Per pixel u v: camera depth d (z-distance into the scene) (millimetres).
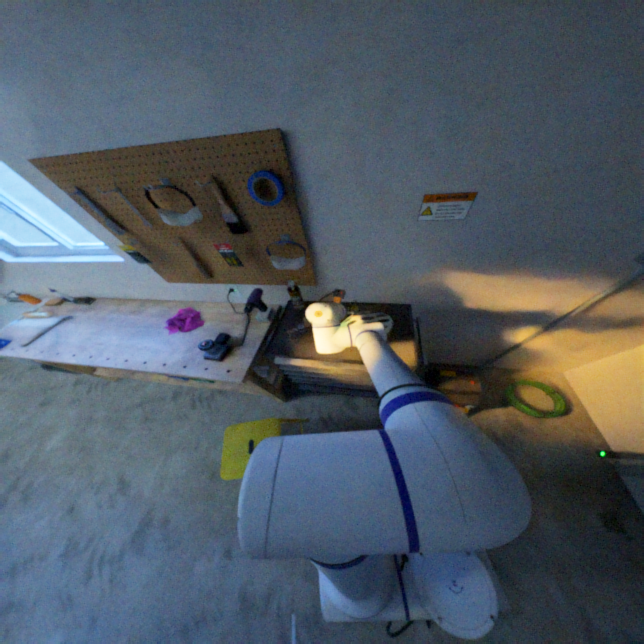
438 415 258
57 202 896
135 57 498
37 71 542
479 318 1208
